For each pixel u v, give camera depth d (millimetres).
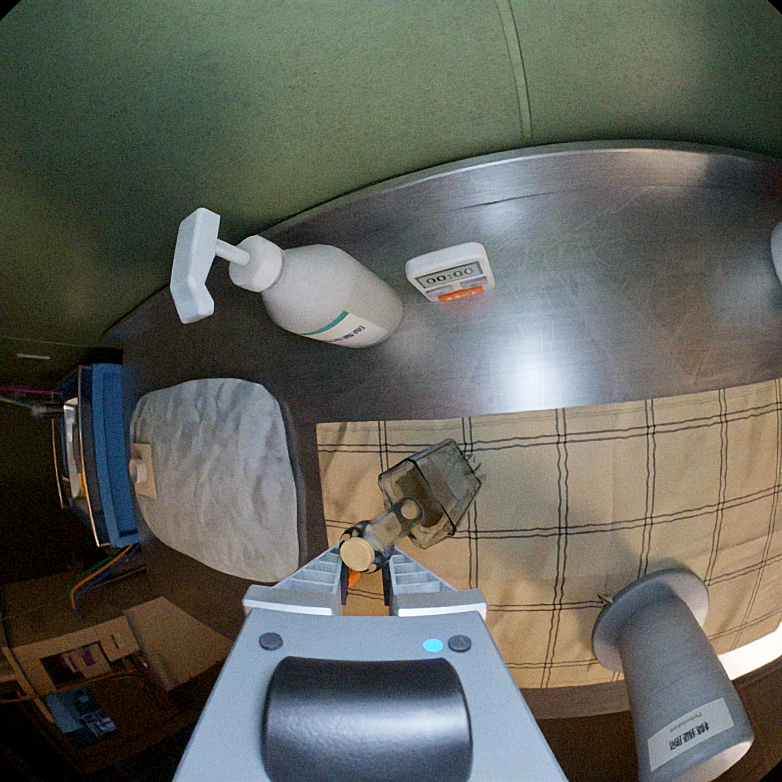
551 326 257
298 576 113
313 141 206
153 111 127
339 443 332
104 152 140
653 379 220
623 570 215
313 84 149
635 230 224
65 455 677
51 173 124
